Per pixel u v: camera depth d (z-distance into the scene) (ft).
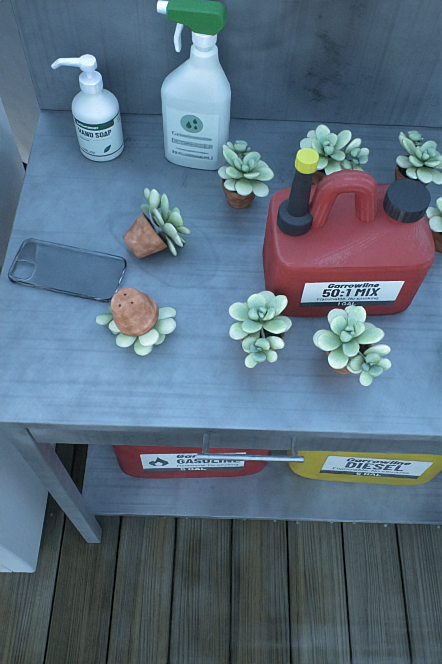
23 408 2.710
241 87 3.459
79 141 3.376
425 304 3.063
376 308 2.949
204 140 3.250
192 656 4.832
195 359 2.862
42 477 3.607
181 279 3.077
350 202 2.757
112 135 3.309
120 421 2.699
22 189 3.319
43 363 2.820
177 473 4.848
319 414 2.753
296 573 5.163
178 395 2.770
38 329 2.905
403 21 3.103
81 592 5.024
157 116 3.633
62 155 3.451
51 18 3.121
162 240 3.009
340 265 2.651
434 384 2.850
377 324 2.995
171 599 5.121
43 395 2.744
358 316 2.686
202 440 3.045
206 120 3.135
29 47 3.265
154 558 5.176
